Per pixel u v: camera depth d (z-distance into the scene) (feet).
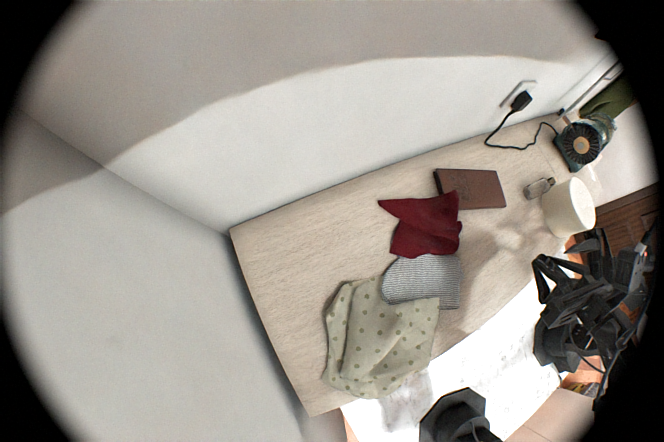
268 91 0.527
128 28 0.203
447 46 0.545
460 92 0.854
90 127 0.316
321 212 1.336
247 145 0.703
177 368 0.445
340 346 1.084
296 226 1.310
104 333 0.283
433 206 1.346
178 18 0.244
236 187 0.921
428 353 0.992
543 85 0.996
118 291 0.375
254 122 0.617
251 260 1.250
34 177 0.198
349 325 1.111
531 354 1.347
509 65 0.708
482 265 1.261
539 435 2.016
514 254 1.282
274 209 1.351
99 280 0.328
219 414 0.480
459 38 0.513
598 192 1.501
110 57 0.227
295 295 1.203
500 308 1.179
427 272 1.215
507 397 1.241
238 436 0.481
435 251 1.208
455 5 0.380
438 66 0.640
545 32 0.478
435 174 1.411
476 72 0.723
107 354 0.264
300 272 1.239
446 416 1.173
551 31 0.468
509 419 1.164
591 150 1.072
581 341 0.959
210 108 0.490
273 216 1.324
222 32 0.317
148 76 0.316
